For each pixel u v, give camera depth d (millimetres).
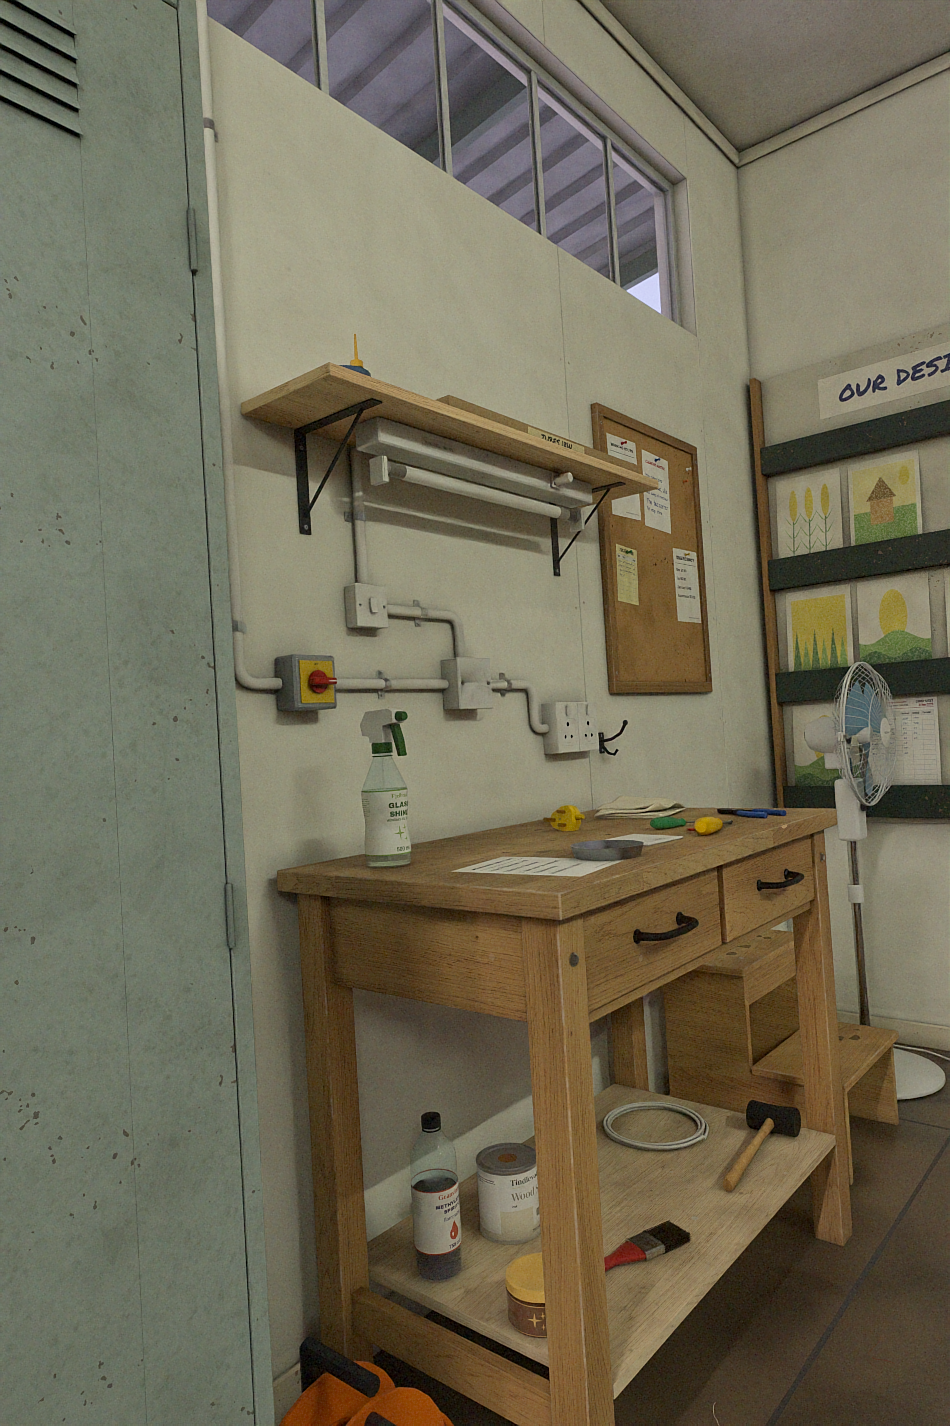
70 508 770
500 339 2038
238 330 1487
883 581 2857
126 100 834
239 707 1444
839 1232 1805
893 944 2881
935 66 2732
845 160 2922
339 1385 1122
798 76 2779
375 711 1419
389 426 1537
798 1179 1650
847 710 2525
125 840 789
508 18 2164
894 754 2837
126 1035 780
